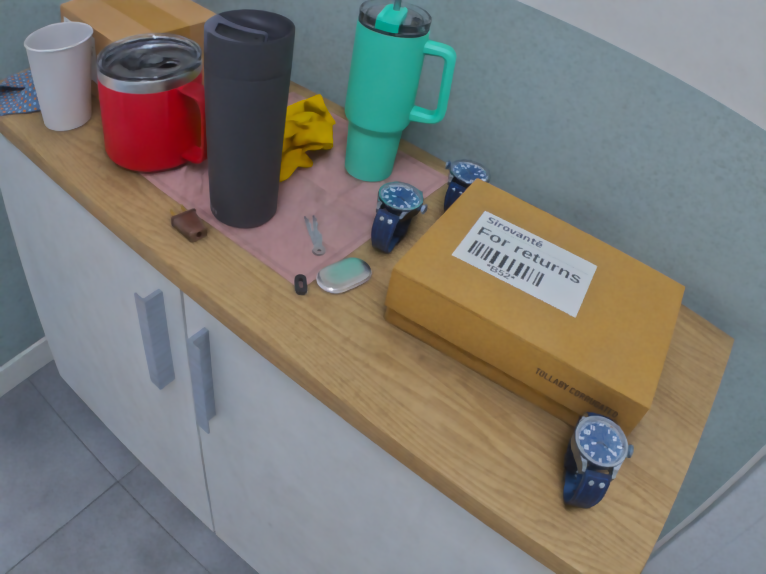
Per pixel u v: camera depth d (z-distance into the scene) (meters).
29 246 0.922
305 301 0.577
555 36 0.611
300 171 0.712
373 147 0.681
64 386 1.331
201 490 0.968
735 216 0.581
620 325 0.517
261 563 0.986
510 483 0.475
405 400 0.517
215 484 0.898
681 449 0.519
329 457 0.605
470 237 0.565
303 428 0.607
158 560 1.102
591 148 0.654
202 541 1.148
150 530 1.142
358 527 0.654
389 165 0.711
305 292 0.580
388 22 0.570
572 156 0.675
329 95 0.856
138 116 0.611
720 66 0.513
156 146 0.643
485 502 0.461
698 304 0.661
